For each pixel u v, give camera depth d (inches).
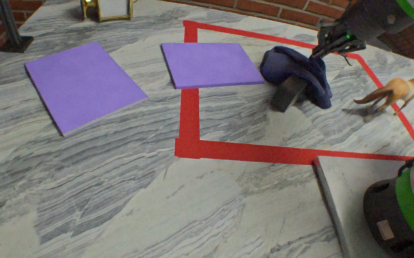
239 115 18.73
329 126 20.07
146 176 13.88
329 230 13.80
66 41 20.73
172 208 12.96
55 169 12.99
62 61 18.30
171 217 12.64
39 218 11.14
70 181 12.75
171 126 16.67
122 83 17.94
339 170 16.15
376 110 20.23
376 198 13.86
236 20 30.02
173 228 12.29
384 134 21.09
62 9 24.39
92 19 23.94
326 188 15.23
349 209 14.21
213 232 12.55
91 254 10.68
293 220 13.84
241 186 14.68
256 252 12.26
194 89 19.68
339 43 17.61
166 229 12.18
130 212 12.38
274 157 16.66
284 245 12.76
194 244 11.97
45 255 10.14
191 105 18.39
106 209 12.21
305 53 27.99
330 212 14.54
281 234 13.15
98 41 21.55
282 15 41.12
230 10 40.26
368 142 19.82
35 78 16.59
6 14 16.28
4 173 12.11
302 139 18.38
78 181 12.85
